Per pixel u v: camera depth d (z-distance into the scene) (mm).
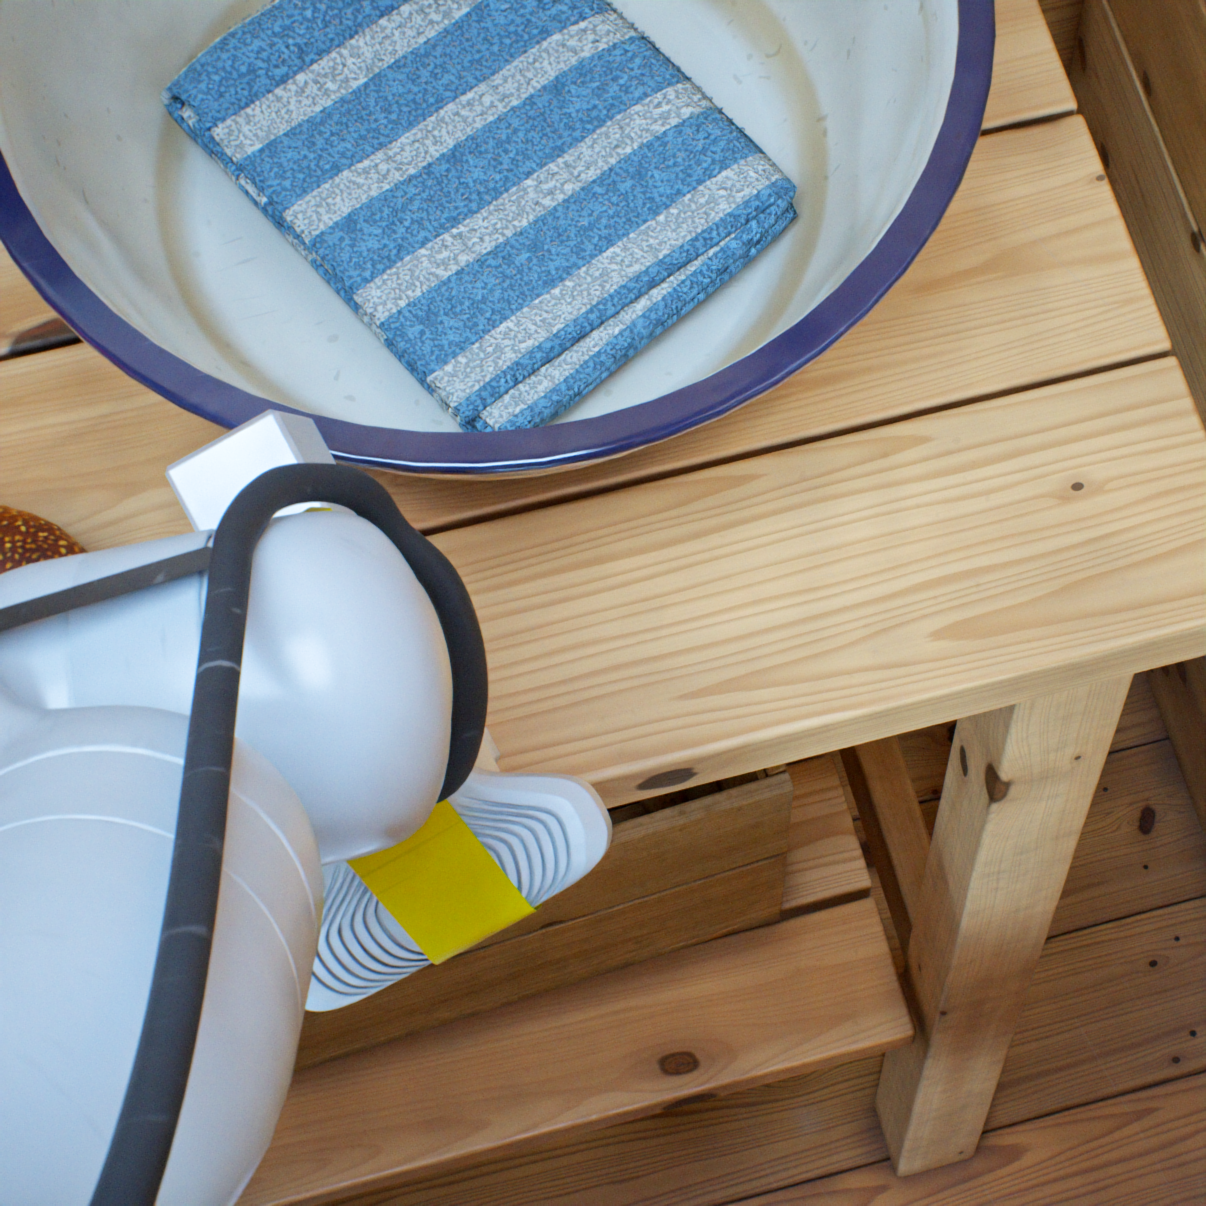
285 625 602
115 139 1065
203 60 1075
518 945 1396
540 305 1044
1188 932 1740
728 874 1406
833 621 1023
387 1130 1440
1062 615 1026
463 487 1042
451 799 784
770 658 1017
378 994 1391
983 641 1021
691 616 1023
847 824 1509
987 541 1037
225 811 509
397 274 1047
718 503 1041
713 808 1333
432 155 1070
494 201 1063
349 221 1055
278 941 518
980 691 1021
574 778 796
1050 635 1023
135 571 611
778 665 1016
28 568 628
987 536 1038
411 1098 1446
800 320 945
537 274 1050
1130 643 1023
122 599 610
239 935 504
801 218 1079
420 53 1089
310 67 1079
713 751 1004
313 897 550
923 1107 1559
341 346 1060
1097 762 1183
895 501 1043
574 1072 1453
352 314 1066
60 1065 460
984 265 1083
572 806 782
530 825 782
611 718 1007
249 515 610
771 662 1017
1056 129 1107
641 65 1089
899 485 1045
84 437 1047
